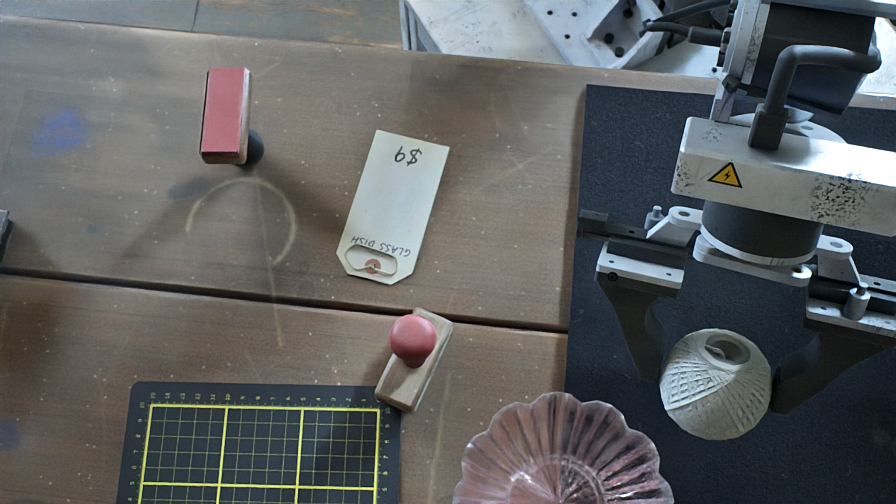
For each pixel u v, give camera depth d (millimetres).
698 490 571
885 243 619
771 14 377
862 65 364
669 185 638
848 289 440
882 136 646
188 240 637
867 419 582
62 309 623
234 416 593
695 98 658
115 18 1582
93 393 603
